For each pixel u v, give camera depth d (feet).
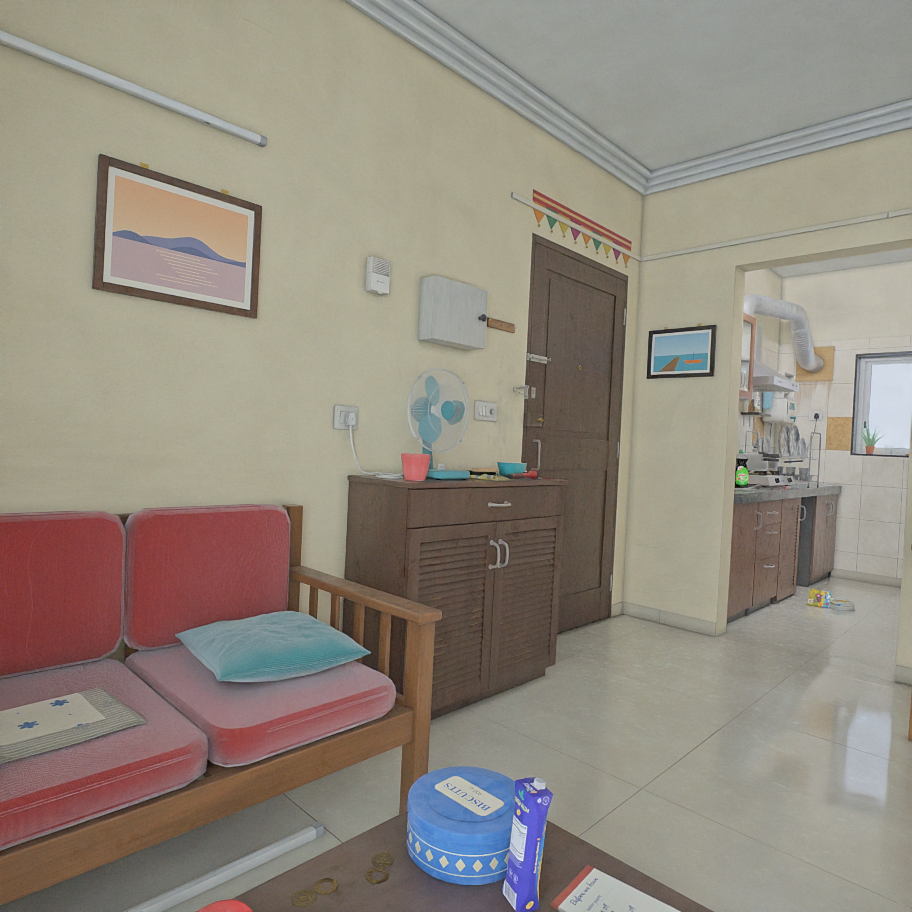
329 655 5.221
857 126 10.015
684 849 5.312
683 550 12.146
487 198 9.490
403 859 3.008
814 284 18.688
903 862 5.221
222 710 4.611
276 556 6.590
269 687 5.046
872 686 9.380
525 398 10.366
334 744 4.864
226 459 6.717
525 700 8.342
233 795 4.269
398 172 8.228
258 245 6.798
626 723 7.768
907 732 7.802
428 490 7.191
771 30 8.078
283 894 2.732
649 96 9.787
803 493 15.311
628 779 6.432
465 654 7.820
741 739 7.449
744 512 12.675
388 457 8.332
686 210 12.241
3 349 5.243
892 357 17.544
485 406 9.637
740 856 5.243
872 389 18.007
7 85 5.162
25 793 3.452
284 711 4.678
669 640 11.303
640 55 8.768
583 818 5.711
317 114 7.313
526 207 10.170
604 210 11.852
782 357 19.279
